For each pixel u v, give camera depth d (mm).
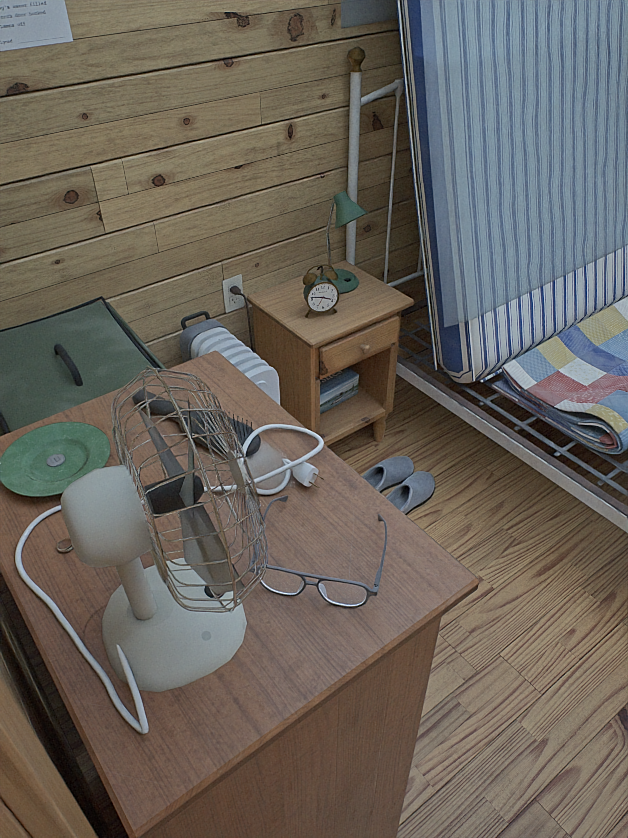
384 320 2042
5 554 800
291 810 839
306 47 1800
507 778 1542
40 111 1479
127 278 1825
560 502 2201
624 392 1932
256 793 738
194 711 651
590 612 1879
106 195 1669
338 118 1980
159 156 1701
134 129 1627
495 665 1758
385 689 821
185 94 1660
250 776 703
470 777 1544
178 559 769
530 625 1849
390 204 2236
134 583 644
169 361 2062
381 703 838
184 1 1545
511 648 1795
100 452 916
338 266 2210
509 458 2363
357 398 2369
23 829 349
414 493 2151
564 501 2204
